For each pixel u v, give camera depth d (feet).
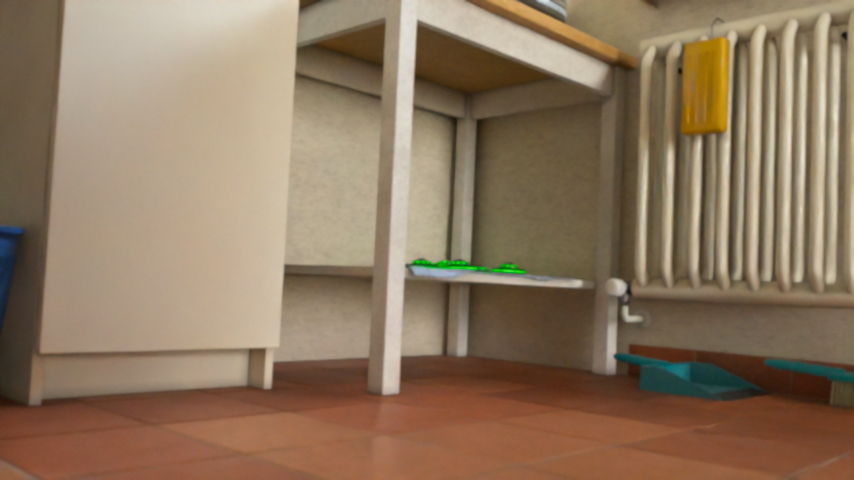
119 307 3.776
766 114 5.385
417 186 7.061
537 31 5.486
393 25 4.540
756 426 3.922
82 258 3.651
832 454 3.277
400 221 4.495
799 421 4.158
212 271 4.135
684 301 5.903
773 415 4.335
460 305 7.165
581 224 6.570
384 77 4.562
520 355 6.906
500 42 5.202
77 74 3.637
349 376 5.235
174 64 3.984
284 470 2.563
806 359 5.284
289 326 6.056
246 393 4.242
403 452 2.925
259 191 4.345
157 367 4.157
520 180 7.040
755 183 5.163
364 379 5.108
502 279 5.368
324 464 2.673
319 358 6.263
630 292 5.871
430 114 7.184
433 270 4.841
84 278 3.657
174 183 3.982
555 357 6.655
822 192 4.887
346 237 6.467
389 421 3.576
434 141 7.221
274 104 4.418
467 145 7.240
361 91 6.588
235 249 4.235
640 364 5.617
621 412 4.183
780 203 5.036
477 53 6.062
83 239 3.655
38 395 3.571
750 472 2.859
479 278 5.194
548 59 5.590
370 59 6.358
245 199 4.281
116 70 3.769
